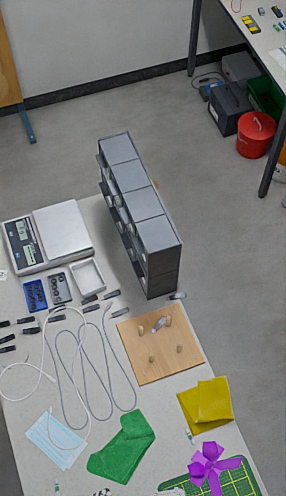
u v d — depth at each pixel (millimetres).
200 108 3760
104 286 2045
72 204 2191
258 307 3035
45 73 3544
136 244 1829
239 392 2802
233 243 3235
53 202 3367
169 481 1746
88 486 1740
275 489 2578
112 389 1893
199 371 1926
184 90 3842
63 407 1856
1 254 2150
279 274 3137
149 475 1758
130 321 2000
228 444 1806
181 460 1781
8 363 1935
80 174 3474
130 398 1878
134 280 2099
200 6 3427
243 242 3239
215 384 1874
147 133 3646
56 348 1957
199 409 1852
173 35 3657
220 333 2958
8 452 2649
